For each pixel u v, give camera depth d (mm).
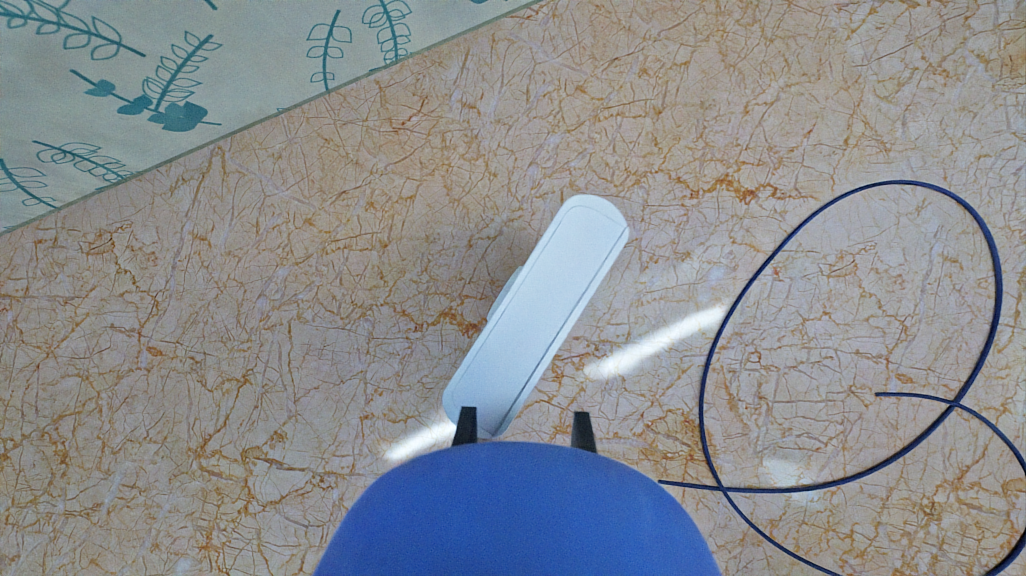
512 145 251
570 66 251
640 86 250
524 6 250
